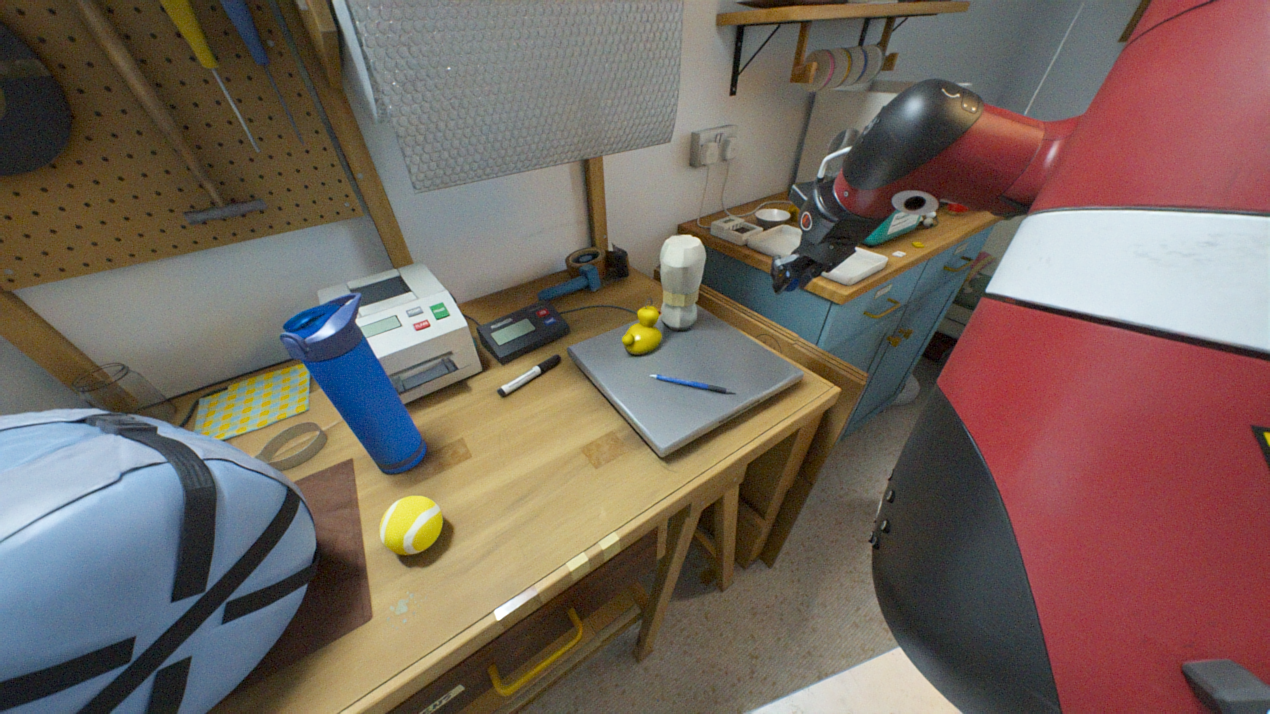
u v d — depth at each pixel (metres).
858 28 1.234
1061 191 0.136
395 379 0.654
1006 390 0.141
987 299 0.159
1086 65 1.729
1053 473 0.128
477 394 0.706
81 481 0.276
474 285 0.977
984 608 0.143
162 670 0.301
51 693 0.251
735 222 1.130
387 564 0.480
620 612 0.962
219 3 0.535
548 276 1.046
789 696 0.396
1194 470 0.109
